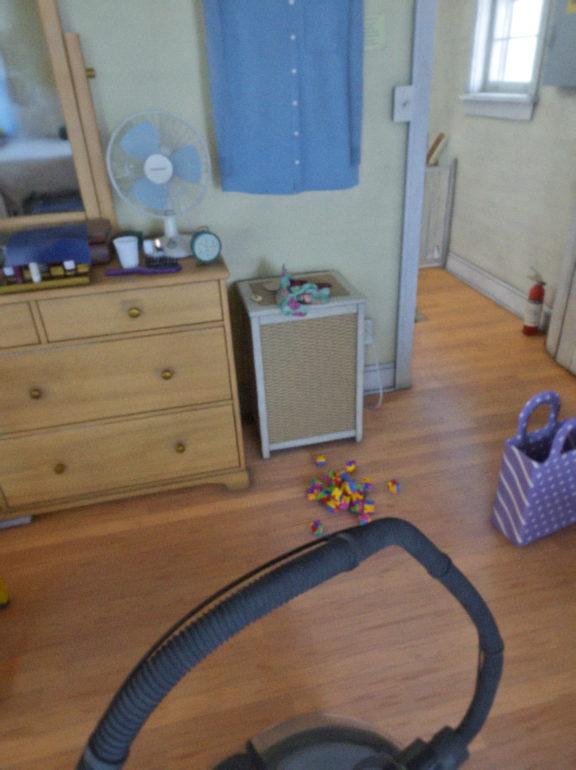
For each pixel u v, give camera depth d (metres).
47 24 1.614
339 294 1.970
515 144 3.101
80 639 1.506
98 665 1.437
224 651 1.454
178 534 1.833
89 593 1.639
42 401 1.694
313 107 1.826
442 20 3.653
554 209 2.868
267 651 1.449
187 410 1.830
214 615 0.468
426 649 1.434
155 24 1.739
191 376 1.769
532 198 3.026
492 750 1.219
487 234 3.502
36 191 1.817
